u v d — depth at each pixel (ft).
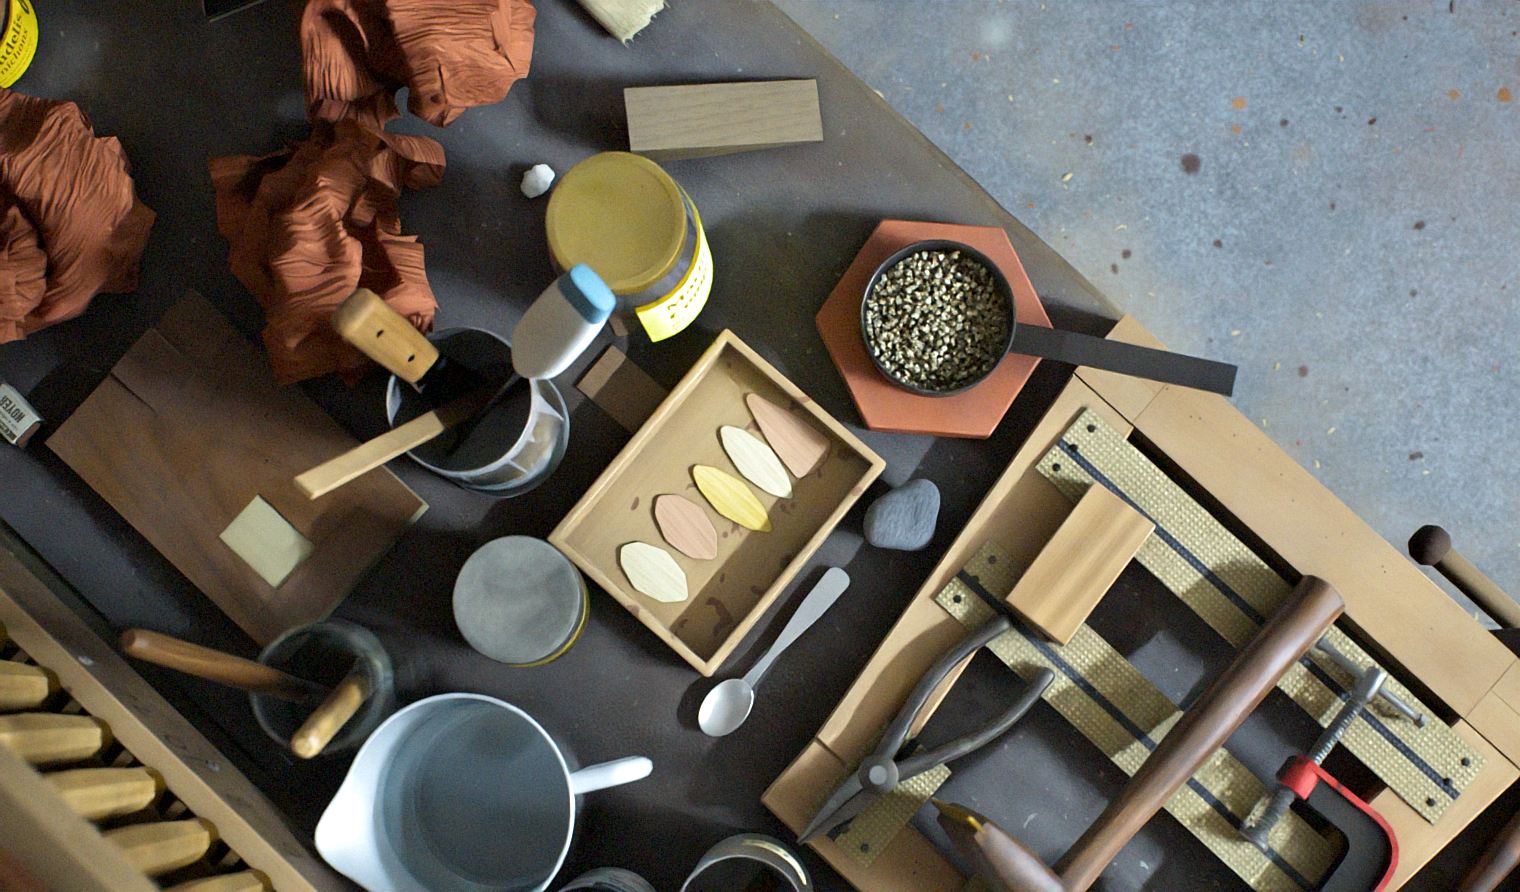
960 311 3.300
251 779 3.343
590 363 3.404
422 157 3.281
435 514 3.378
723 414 3.379
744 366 3.387
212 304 3.421
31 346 3.416
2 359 3.414
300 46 3.184
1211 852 3.306
